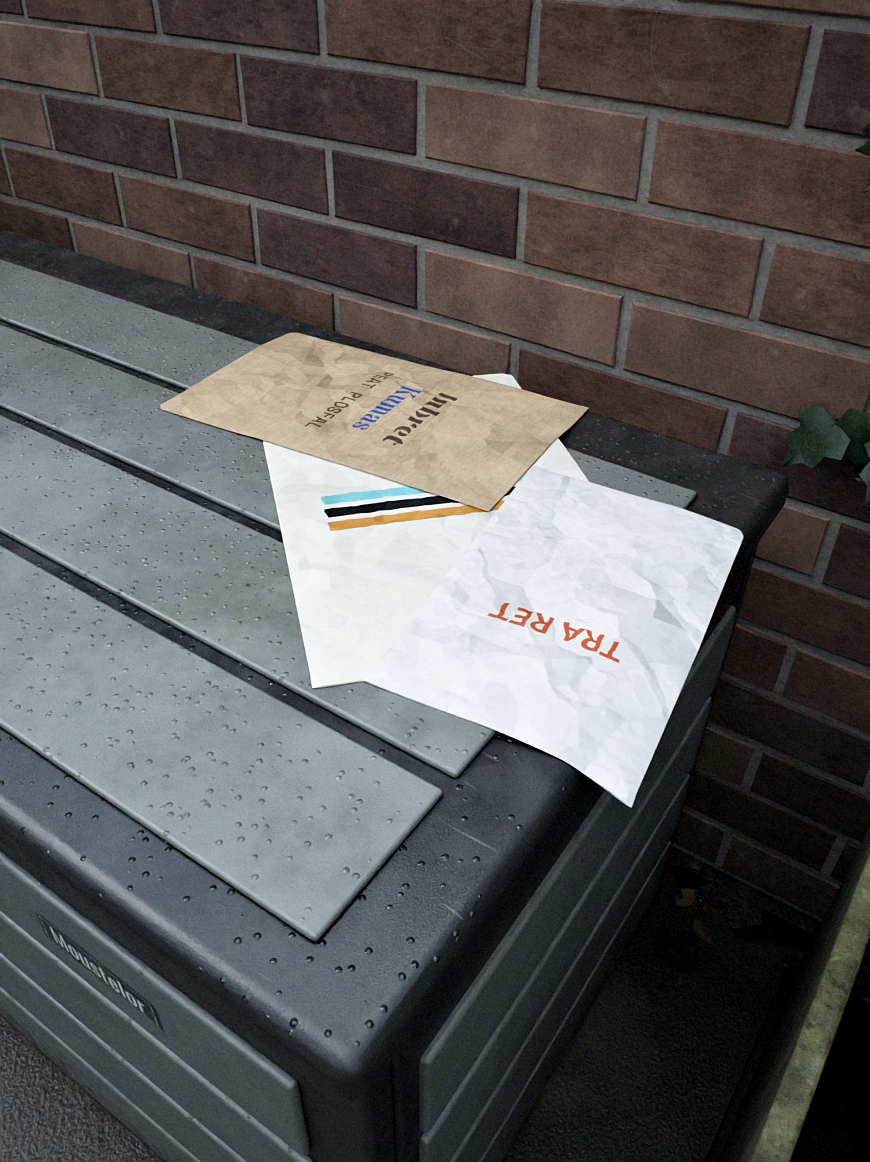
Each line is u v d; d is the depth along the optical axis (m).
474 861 0.460
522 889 0.542
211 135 1.002
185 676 0.550
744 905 1.115
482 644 0.573
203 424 0.784
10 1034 0.981
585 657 0.568
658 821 0.854
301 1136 0.519
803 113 0.675
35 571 0.626
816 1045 0.588
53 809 0.479
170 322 0.946
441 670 0.555
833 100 0.657
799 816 1.033
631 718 0.542
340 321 1.035
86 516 0.677
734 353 0.797
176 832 0.465
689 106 0.714
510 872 0.465
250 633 0.581
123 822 0.474
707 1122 0.924
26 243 1.139
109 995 0.599
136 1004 0.567
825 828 1.020
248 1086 0.521
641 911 0.994
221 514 0.689
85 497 0.696
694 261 0.775
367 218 0.942
